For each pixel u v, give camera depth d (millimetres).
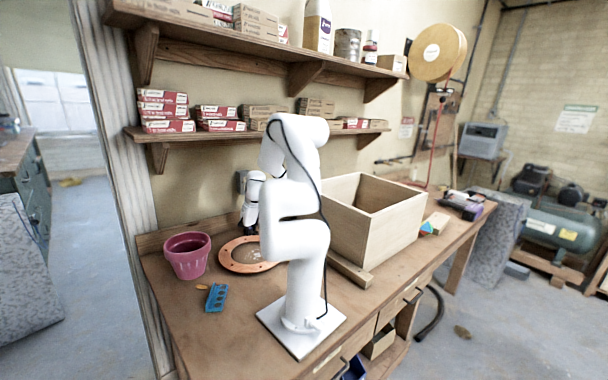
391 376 1465
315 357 631
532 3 2531
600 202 2199
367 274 895
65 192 3438
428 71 1679
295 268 639
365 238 889
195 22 647
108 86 757
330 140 1520
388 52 1630
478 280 2332
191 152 995
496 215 2127
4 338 1442
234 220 1176
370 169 1927
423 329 1795
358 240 915
